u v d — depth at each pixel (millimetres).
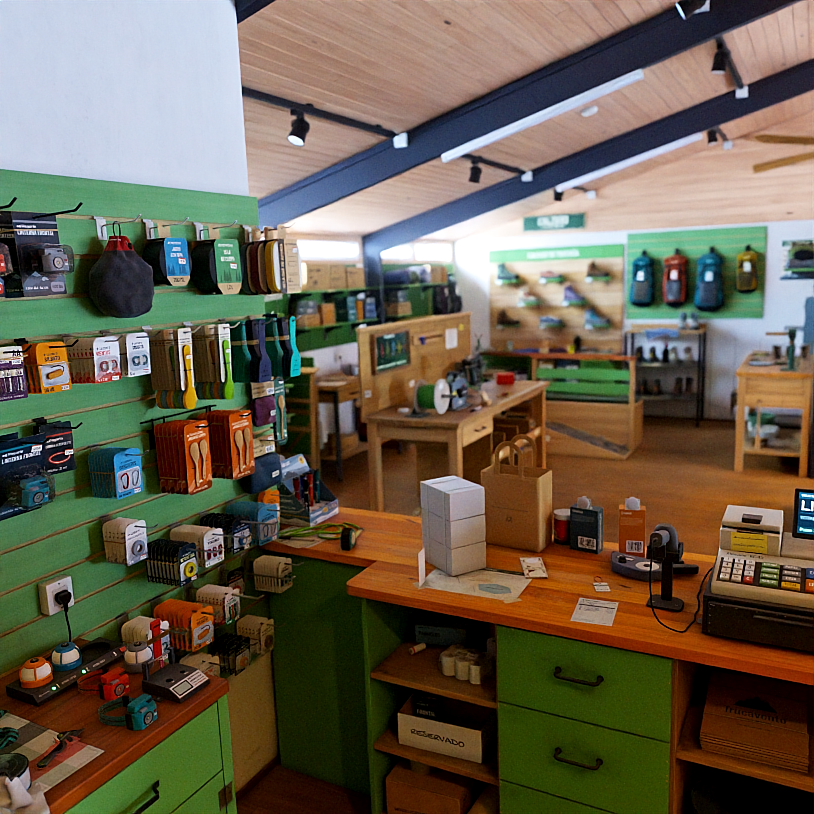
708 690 2098
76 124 1975
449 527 2272
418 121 4779
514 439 2572
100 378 1891
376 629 2351
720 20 3967
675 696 1882
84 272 1995
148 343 2055
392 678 2292
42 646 1941
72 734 1573
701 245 8548
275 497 2684
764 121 7757
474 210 7349
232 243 2337
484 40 3816
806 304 7549
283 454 6821
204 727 1733
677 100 5997
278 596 2722
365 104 4238
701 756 1888
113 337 1917
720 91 6080
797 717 1959
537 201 8762
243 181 2554
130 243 2014
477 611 2067
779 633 1777
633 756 1942
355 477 6940
